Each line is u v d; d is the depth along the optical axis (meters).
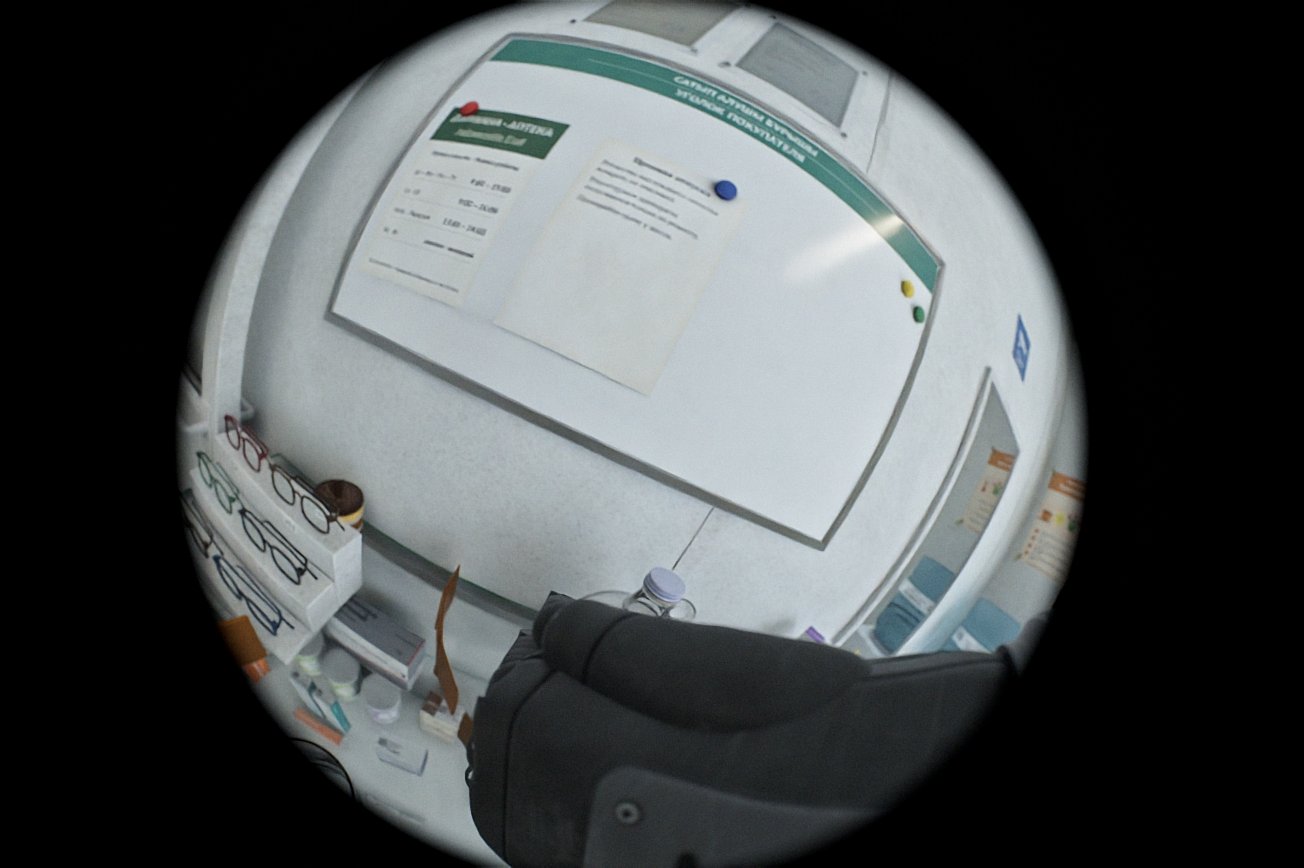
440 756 0.381
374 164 0.240
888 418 0.373
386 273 0.285
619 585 0.427
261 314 0.273
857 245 0.307
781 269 0.316
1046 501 0.463
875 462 0.385
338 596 0.227
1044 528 0.440
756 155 0.273
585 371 0.338
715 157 0.274
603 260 0.307
